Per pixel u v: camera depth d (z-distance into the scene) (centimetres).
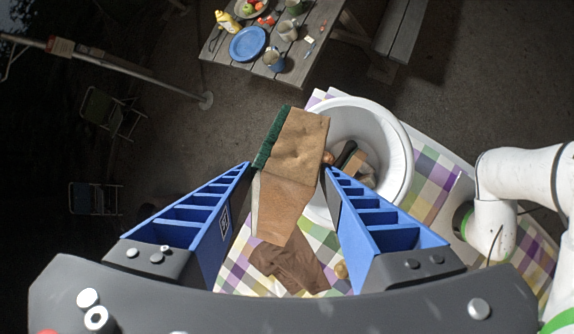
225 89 195.4
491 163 31.5
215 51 107.2
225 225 9.0
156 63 249.6
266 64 89.2
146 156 250.7
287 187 13.8
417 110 128.9
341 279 73.5
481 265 50.5
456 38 109.2
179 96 223.6
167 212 8.0
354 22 98.2
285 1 81.7
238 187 11.3
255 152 181.6
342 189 10.4
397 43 95.1
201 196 9.6
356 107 42.2
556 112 66.3
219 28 103.4
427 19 118.0
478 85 105.7
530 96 81.4
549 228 72.1
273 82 174.5
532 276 36.9
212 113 201.6
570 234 6.8
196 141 210.3
